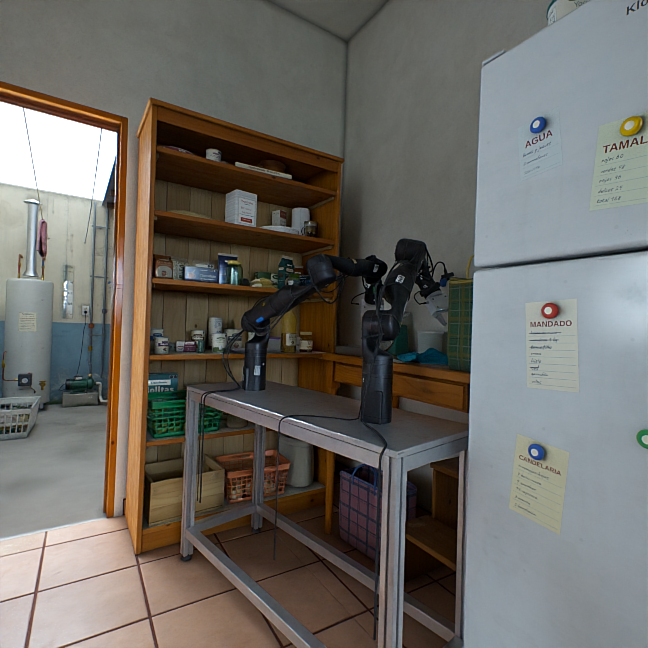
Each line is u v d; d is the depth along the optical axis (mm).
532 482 856
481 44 1869
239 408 1399
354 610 1437
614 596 727
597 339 760
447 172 2011
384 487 918
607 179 755
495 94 962
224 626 1343
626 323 722
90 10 1974
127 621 1355
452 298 1370
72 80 1936
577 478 782
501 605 909
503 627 904
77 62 1947
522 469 875
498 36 1796
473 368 988
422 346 2115
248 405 1353
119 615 1381
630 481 710
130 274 2079
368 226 2536
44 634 1295
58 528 1932
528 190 883
